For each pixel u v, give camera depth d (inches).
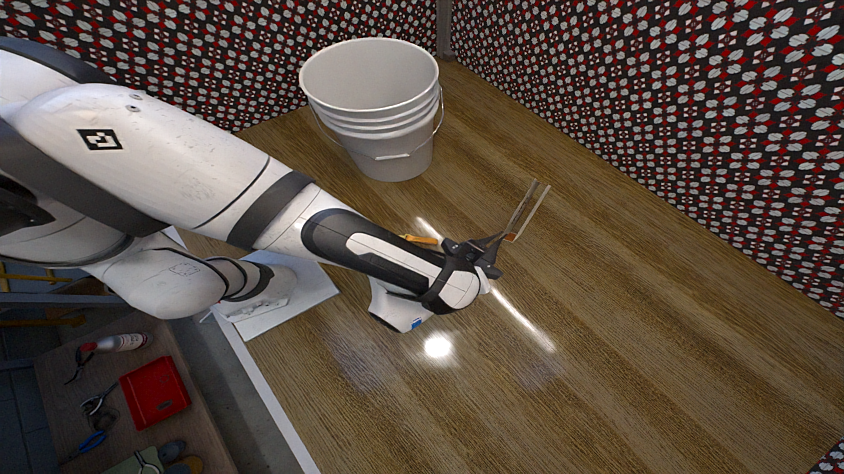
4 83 6.93
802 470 23.20
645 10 22.81
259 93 36.23
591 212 33.34
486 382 26.21
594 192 34.46
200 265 17.22
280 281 27.67
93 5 22.86
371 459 23.98
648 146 30.61
